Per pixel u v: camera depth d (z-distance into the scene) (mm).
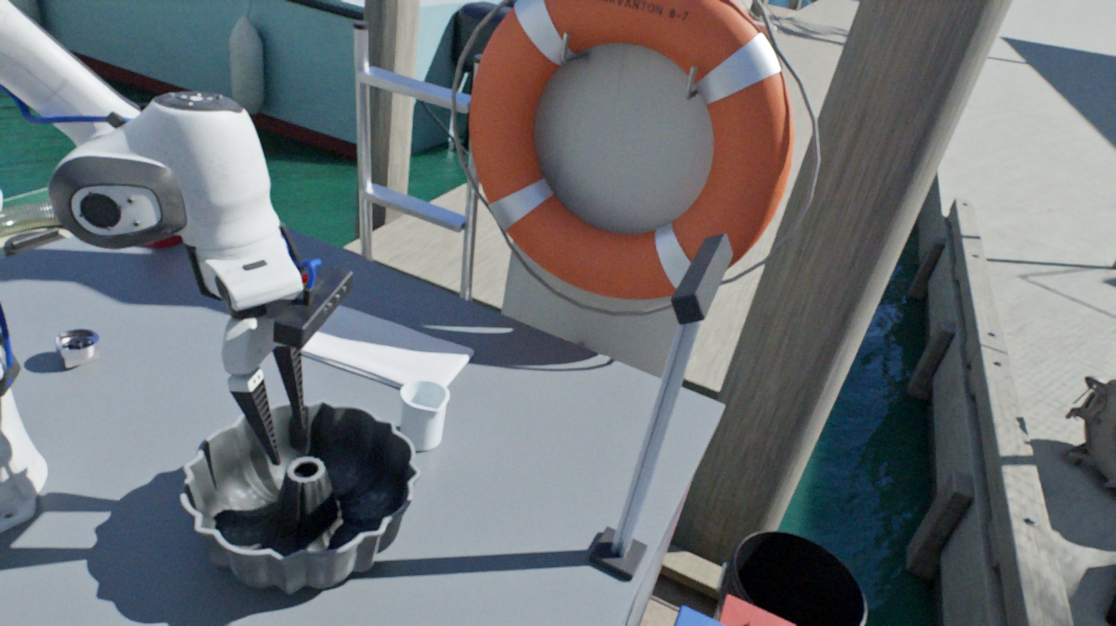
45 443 953
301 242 1535
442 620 830
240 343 727
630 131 1350
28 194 2073
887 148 1547
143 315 1225
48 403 1015
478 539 939
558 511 1004
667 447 1162
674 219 1385
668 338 1493
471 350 1275
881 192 1591
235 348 726
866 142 1559
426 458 1049
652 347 1517
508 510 990
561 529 977
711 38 1134
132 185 626
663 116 1314
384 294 1413
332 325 1273
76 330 1096
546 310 1587
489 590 875
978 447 2934
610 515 1014
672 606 2017
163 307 1254
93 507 881
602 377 1298
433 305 1409
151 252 1400
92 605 775
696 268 732
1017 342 3827
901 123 1518
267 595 820
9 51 657
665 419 826
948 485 2772
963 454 2971
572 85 1359
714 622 1172
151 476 936
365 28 1684
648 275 1342
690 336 771
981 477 2765
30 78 678
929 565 2850
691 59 1164
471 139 1395
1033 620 1996
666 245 1310
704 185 1277
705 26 1132
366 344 1241
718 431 2048
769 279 1828
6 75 671
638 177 1380
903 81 1484
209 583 820
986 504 2632
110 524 864
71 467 927
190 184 649
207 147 640
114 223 639
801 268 1733
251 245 690
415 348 1259
